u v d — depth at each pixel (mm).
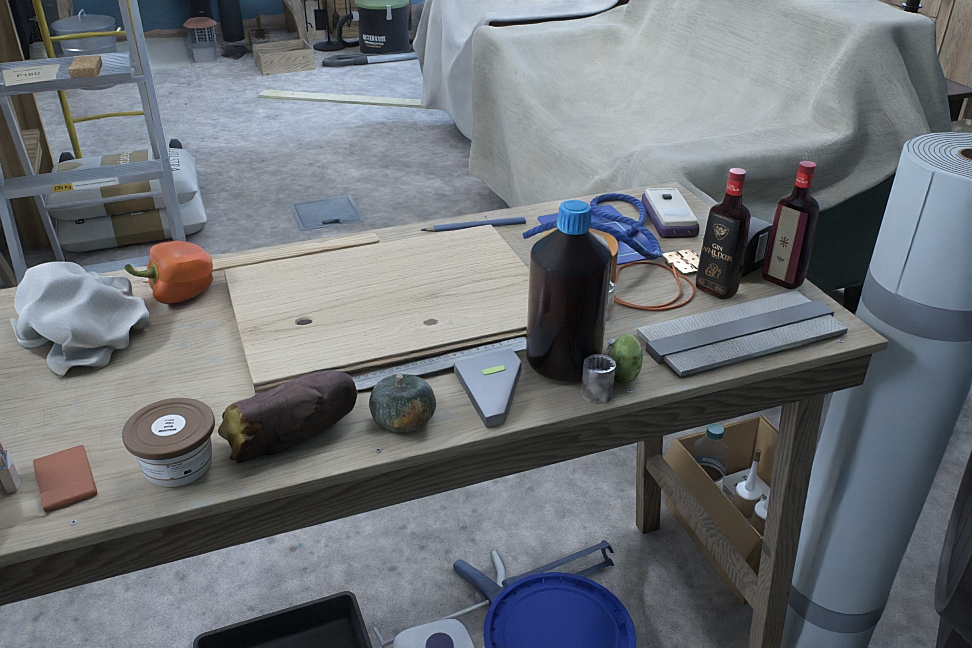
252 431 887
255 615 1706
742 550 1656
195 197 3058
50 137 3795
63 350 1025
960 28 3366
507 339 1096
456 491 1995
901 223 1114
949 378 1175
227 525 889
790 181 2167
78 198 2813
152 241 2999
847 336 1106
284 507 903
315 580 1779
